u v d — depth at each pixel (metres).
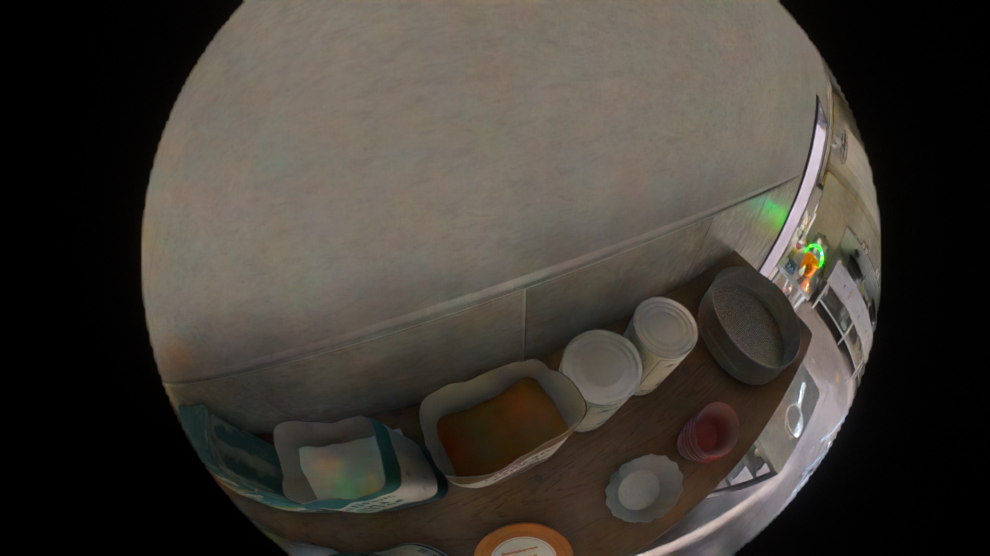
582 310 0.301
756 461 0.475
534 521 0.184
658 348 0.229
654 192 0.235
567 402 0.171
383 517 0.174
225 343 0.132
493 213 0.178
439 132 0.131
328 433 0.145
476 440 0.167
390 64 0.098
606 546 0.150
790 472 0.712
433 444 0.146
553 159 0.170
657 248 0.292
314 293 0.153
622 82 0.150
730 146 0.248
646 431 0.248
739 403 0.245
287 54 0.069
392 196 0.141
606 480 0.212
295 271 0.138
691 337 0.233
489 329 0.248
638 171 0.209
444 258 0.184
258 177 0.096
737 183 0.312
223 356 0.135
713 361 0.301
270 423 0.207
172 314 0.082
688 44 0.142
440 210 0.160
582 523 0.178
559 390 0.179
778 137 0.307
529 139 0.154
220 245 0.099
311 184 0.115
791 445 0.354
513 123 0.144
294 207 0.117
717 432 0.204
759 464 0.458
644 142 0.191
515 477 0.223
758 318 0.341
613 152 0.186
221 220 0.093
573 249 0.235
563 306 0.277
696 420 0.200
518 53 0.118
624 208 0.230
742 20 0.128
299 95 0.086
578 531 0.171
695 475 0.192
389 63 0.098
